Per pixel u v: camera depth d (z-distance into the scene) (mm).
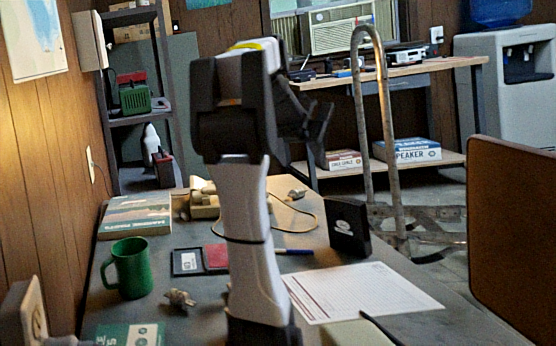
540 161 897
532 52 2820
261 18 3050
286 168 3131
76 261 884
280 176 1375
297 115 742
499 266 1016
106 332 739
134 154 2757
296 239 961
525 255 950
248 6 3040
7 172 533
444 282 1921
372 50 3038
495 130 2825
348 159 2850
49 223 705
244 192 475
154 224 1095
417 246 1799
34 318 462
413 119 3132
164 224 1086
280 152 813
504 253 997
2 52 593
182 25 3061
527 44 2814
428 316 688
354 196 2888
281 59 672
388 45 3069
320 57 3047
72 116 1127
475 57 2620
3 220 495
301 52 3174
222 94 523
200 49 3081
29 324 450
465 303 710
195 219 1140
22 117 640
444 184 2908
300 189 1179
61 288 725
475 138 1054
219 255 913
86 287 955
